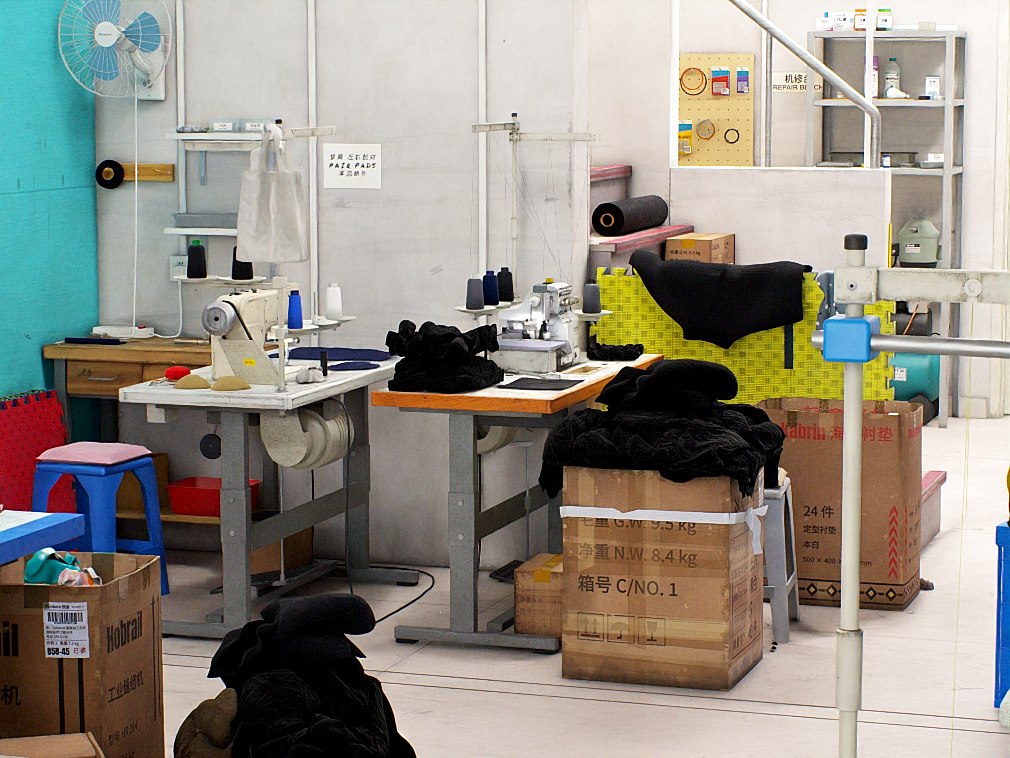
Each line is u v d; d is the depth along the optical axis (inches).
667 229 361.54
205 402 287.03
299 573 307.53
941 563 341.15
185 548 351.00
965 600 317.37
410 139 333.23
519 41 326.82
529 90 327.16
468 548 290.27
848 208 363.98
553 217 328.11
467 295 312.03
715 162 493.64
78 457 312.80
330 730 210.31
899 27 475.44
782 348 325.76
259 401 284.84
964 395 484.10
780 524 293.59
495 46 327.95
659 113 371.38
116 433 352.39
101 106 347.26
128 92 345.69
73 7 340.77
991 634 298.25
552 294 309.68
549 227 328.44
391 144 334.18
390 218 335.44
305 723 212.93
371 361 316.97
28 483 324.16
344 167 336.66
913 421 310.54
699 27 492.44
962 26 476.13
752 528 273.26
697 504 269.43
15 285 328.96
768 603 315.72
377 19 332.77
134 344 336.96
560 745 249.48
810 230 366.15
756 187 367.98
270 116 339.31
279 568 319.65
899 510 309.66
